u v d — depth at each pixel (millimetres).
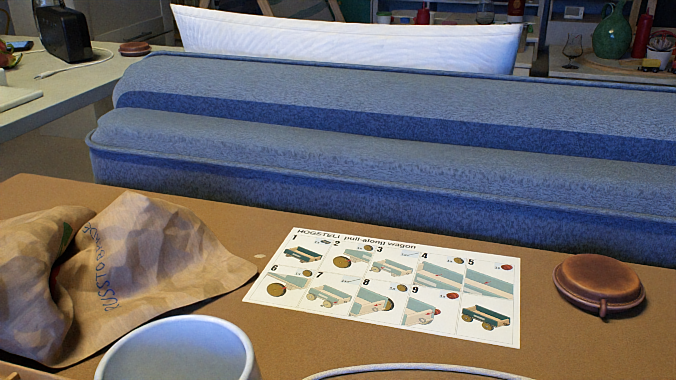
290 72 662
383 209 584
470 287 476
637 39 2467
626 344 414
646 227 513
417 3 4637
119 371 305
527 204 533
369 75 647
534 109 571
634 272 460
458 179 557
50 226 445
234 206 607
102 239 469
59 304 427
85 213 539
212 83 664
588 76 2285
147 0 3051
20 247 404
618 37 2401
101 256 467
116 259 458
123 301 458
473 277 488
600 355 405
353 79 640
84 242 488
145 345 316
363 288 475
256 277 491
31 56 1212
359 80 637
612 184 519
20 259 398
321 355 406
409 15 3102
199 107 674
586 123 554
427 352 408
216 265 504
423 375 388
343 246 534
